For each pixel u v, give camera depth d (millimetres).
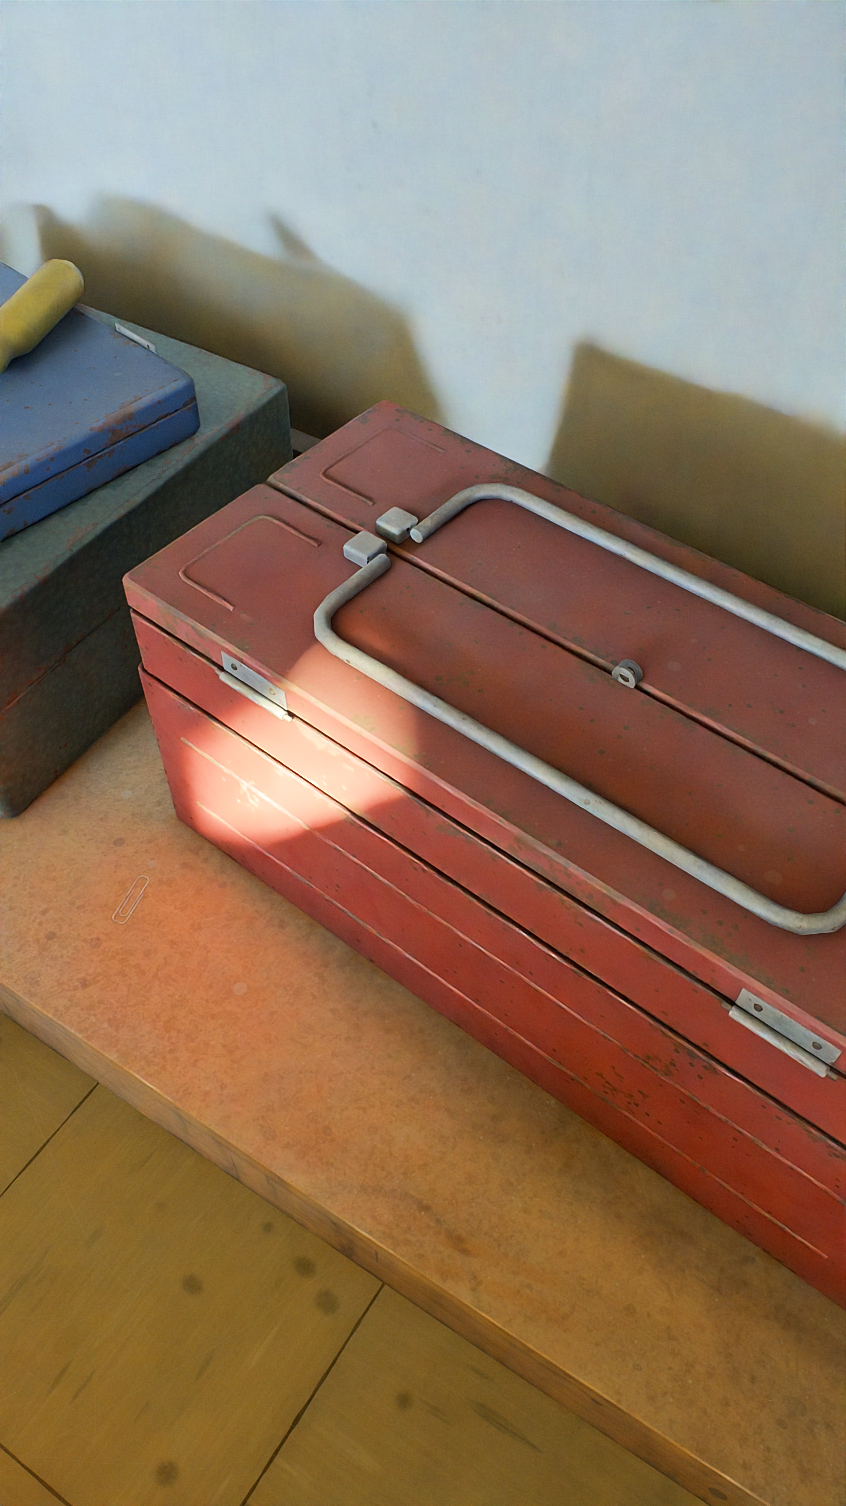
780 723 482
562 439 816
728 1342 509
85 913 647
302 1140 566
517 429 833
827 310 646
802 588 785
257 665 500
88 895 655
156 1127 720
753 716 485
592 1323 513
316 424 950
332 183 777
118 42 796
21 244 1005
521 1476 600
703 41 586
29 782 682
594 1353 505
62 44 825
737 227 643
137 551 677
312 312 868
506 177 702
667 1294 522
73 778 709
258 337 919
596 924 447
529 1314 516
